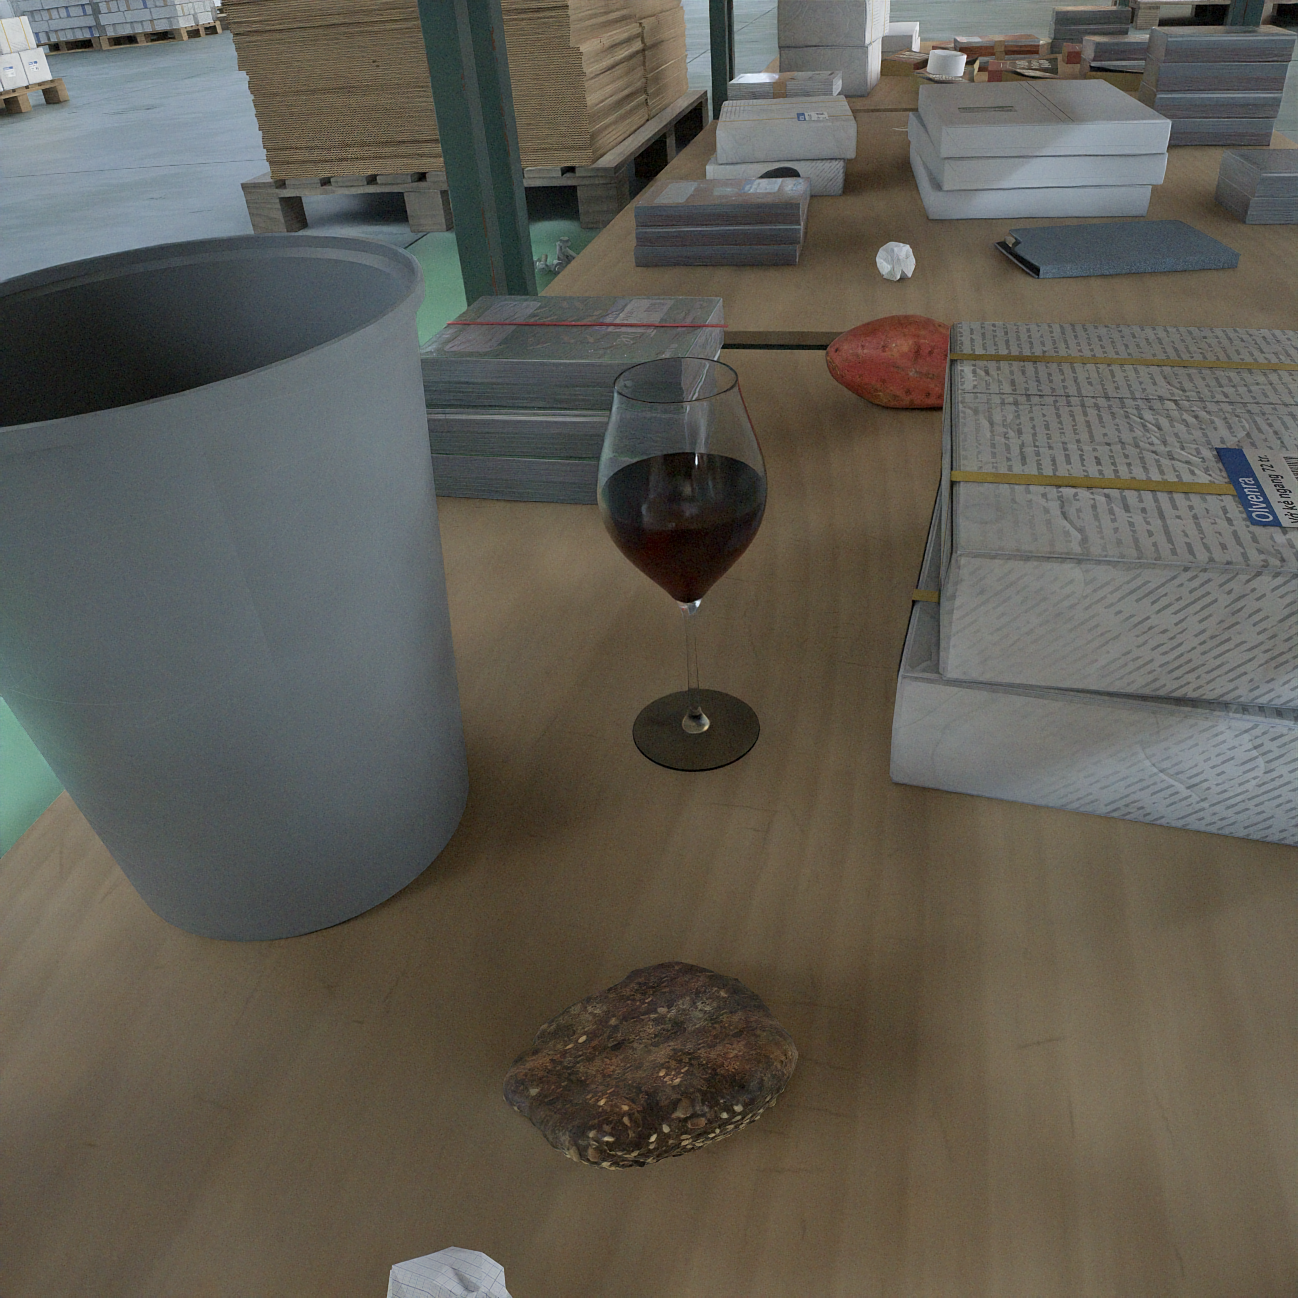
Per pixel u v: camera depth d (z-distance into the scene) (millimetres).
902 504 871
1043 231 1480
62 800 635
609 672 706
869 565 795
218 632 409
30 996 513
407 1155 434
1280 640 483
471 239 1155
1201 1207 392
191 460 366
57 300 522
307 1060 474
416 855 554
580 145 2391
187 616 400
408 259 478
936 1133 426
